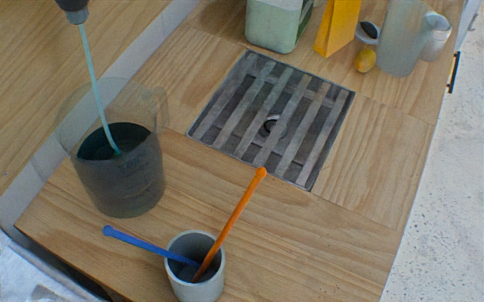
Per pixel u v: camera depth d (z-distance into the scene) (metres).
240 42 0.980
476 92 2.152
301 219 0.757
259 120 0.868
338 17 0.891
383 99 0.908
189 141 0.834
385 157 0.831
